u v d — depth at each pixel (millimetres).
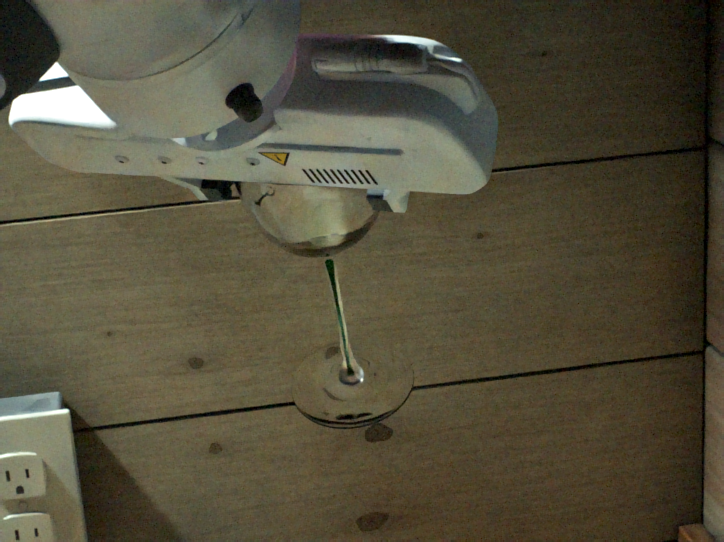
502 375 934
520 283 916
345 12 846
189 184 655
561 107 886
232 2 468
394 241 894
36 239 856
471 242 902
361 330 908
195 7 459
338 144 568
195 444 913
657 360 949
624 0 872
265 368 905
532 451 954
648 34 881
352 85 537
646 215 916
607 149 899
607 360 943
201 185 660
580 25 872
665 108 897
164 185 860
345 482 938
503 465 954
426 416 934
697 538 967
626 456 967
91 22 445
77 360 883
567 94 884
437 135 538
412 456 941
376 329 909
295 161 585
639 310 936
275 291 891
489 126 574
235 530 936
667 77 891
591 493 971
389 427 932
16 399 876
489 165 578
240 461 922
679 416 965
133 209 862
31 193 848
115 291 874
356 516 947
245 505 931
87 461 904
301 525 942
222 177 615
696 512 989
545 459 958
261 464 925
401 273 901
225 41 476
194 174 618
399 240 894
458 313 915
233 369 902
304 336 903
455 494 954
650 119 898
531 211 903
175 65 472
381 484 943
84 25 446
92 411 895
